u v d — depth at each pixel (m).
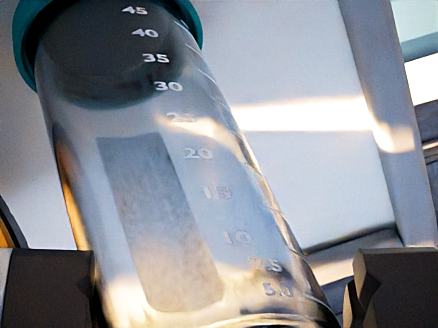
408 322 0.108
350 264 0.249
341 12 0.197
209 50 0.200
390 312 0.109
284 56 0.206
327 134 0.225
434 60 0.573
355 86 0.216
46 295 0.109
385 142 0.221
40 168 0.211
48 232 0.226
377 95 0.210
